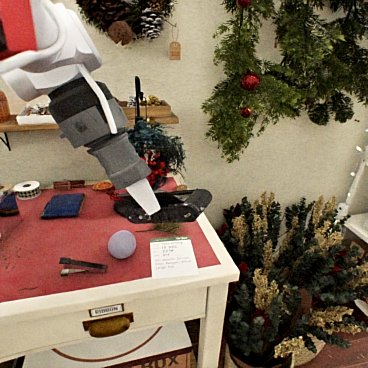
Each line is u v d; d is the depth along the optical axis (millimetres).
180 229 746
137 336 813
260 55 968
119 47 768
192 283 601
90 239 711
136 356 760
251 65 865
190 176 1118
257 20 834
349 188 1377
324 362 1147
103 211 825
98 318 606
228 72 966
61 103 376
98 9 719
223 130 864
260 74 898
